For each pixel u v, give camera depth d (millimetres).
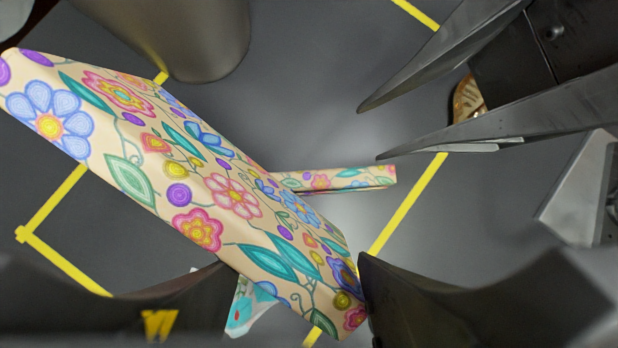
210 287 100
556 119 100
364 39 428
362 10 433
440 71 156
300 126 409
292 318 380
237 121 406
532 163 417
